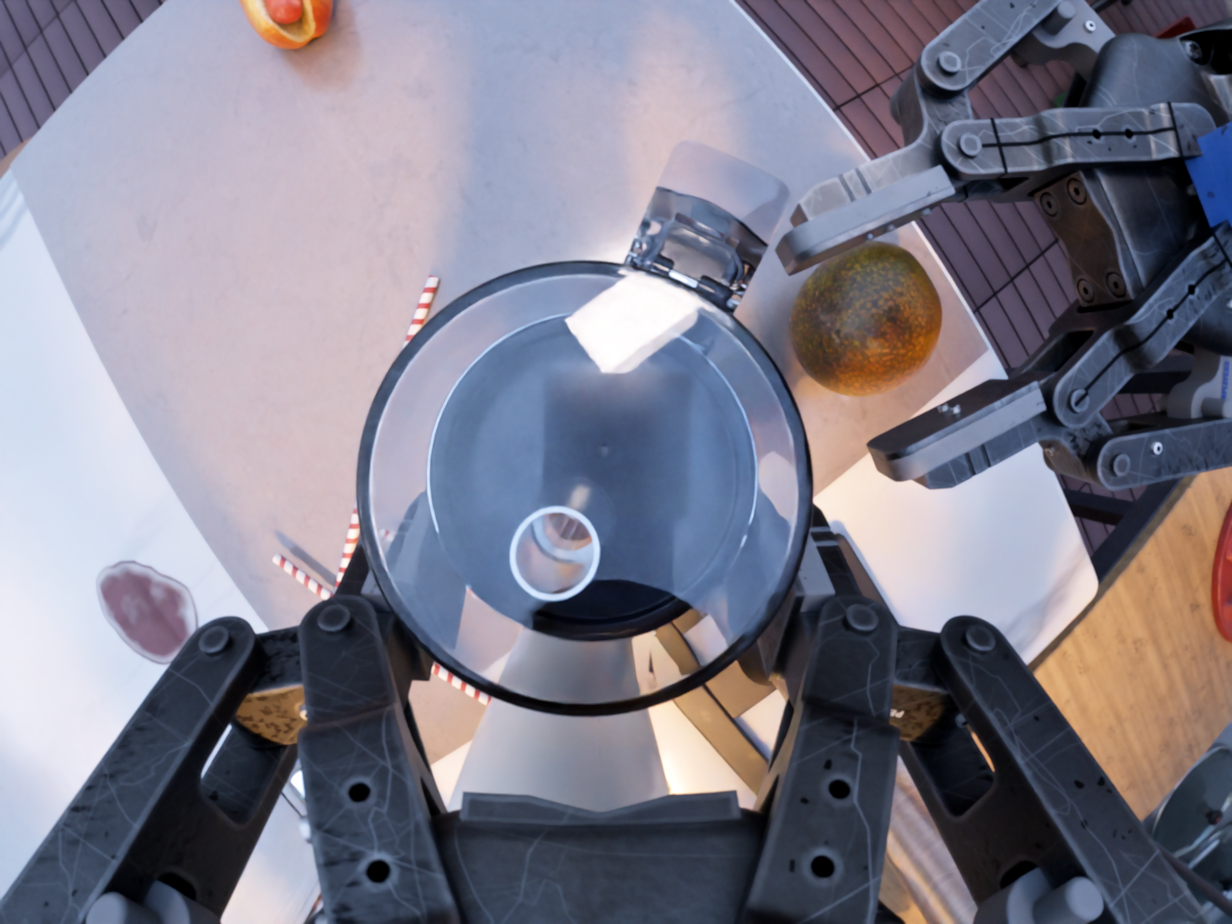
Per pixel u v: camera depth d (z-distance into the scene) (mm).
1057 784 53
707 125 287
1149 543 393
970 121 93
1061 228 109
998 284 1232
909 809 143
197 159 271
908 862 128
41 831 310
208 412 288
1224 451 95
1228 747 811
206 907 52
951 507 317
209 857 55
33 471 284
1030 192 114
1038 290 1239
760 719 323
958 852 66
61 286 273
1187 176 87
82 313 275
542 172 286
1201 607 405
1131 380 595
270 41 243
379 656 70
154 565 295
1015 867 56
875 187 103
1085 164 88
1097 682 403
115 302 277
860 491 312
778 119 289
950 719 75
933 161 100
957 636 75
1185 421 100
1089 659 400
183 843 51
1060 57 99
